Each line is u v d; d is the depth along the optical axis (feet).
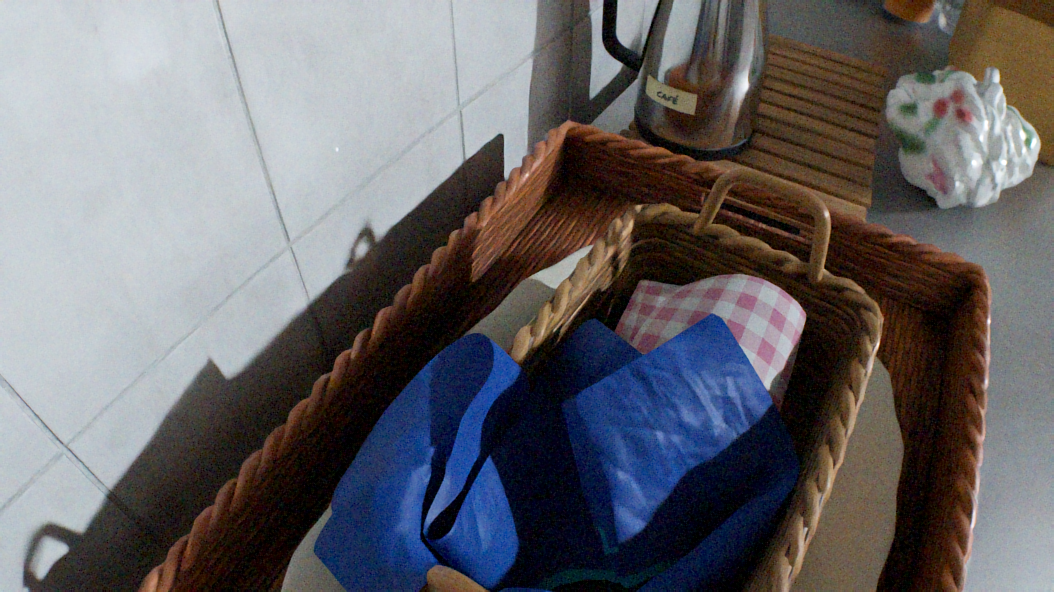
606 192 2.073
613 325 1.556
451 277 1.667
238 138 1.209
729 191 1.822
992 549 1.227
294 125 1.325
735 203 2.009
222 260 1.296
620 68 2.720
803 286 1.374
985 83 1.899
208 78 1.091
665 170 1.896
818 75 2.577
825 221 1.258
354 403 1.458
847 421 1.091
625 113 2.437
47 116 0.853
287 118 1.299
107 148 0.969
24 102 0.811
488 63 1.862
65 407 1.065
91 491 1.179
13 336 0.927
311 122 1.364
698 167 1.822
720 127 2.038
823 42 2.905
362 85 1.453
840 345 1.351
